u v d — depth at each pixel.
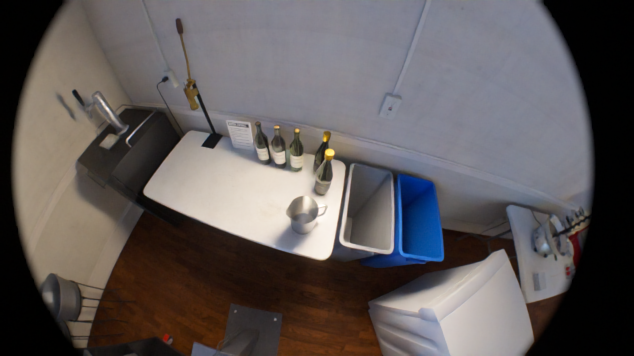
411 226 1.094
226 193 0.927
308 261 1.385
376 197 1.155
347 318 1.113
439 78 0.576
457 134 0.739
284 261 1.379
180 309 1.060
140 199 0.980
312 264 1.371
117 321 0.852
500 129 0.613
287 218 0.860
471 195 1.055
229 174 1.001
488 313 0.433
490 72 0.461
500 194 0.941
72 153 0.753
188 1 0.532
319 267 1.357
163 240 1.389
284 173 1.018
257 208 0.885
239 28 0.624
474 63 0.469
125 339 0.777
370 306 1.094
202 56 0.763
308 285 1.269
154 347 0.737
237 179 0.983
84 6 0.449
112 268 1.126
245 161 1.061
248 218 0.850
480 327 0.406
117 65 0.878
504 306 0.430
